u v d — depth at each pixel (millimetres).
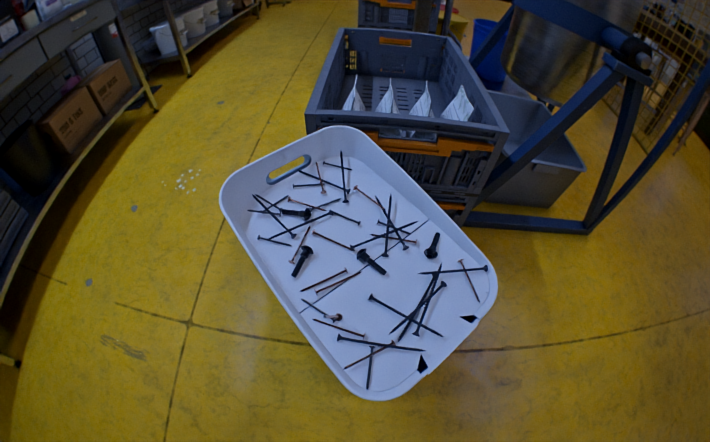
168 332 748
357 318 317
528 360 699
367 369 282
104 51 1225
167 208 1043
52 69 992
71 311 741
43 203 790
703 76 299
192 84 1726
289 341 758
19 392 483
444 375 696
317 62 1829
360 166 464
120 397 597
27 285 772
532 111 1139
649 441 423
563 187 921
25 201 802
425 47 859
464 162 562
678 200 1127
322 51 1967
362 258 353
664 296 758
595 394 594
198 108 1503
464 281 343
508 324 774
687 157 1509
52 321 701
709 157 1648
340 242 378
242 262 906
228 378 683
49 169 834
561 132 605
